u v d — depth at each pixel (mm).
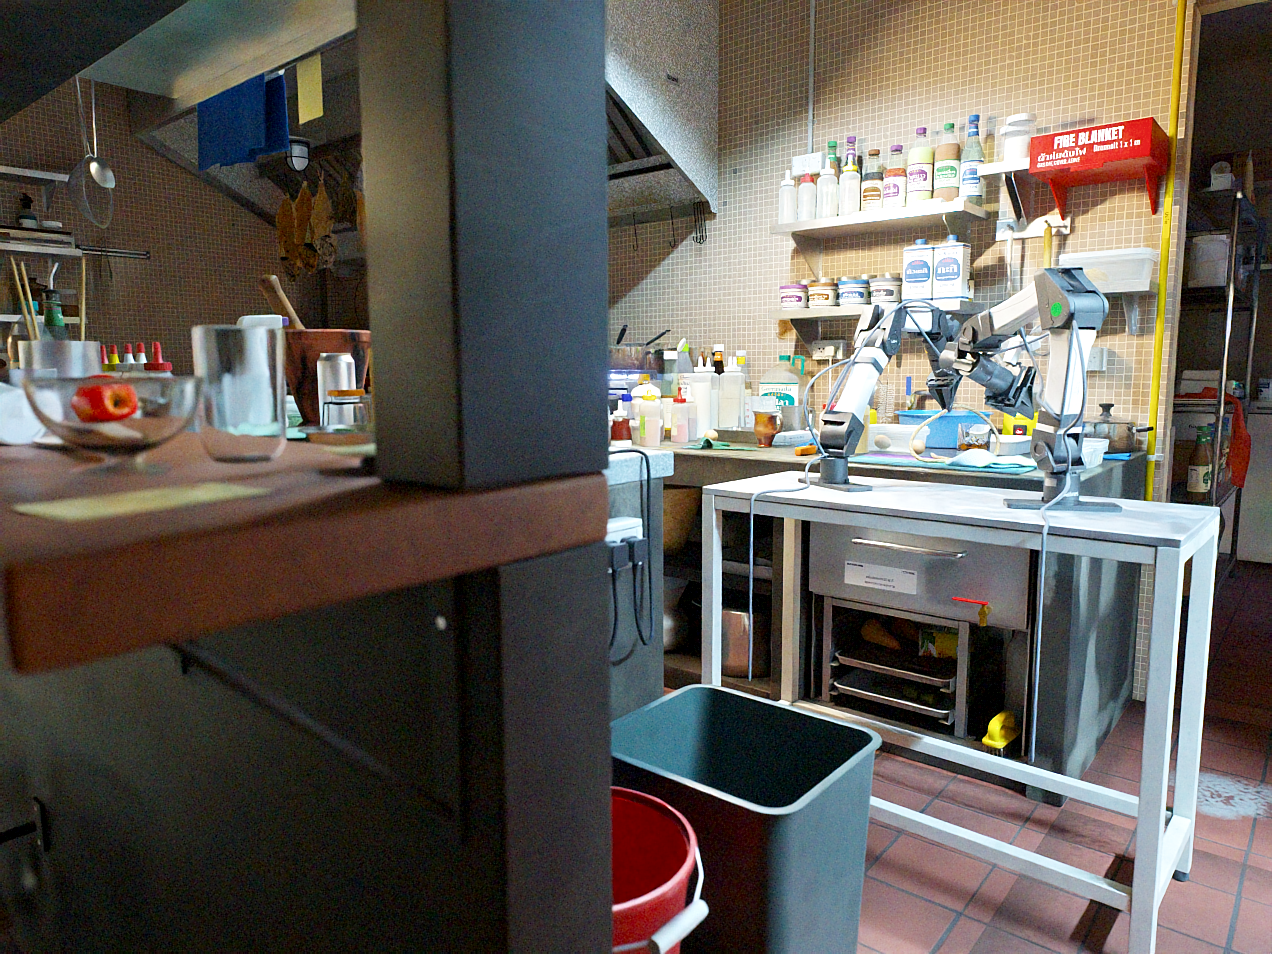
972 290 2768
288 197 4587
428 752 662
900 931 1566
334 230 5036
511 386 581
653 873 1030
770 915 1021
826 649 2423
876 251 3032
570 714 656
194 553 428
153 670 1014
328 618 739
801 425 2986
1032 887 1693
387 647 684
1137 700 2634
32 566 375
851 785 1129
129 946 1173
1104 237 2570
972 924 1584
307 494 556
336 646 735
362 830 738
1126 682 2539
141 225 4437
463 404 551
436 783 650
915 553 2187
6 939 1562
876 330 2014
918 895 1672
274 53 1440
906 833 1895
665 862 1013
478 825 629
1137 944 1442
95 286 4296
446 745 637
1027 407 1879
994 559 2061
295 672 788
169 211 4536
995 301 2790
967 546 2100
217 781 926
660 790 1100
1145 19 2449
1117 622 2356
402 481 598
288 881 840
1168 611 1364
